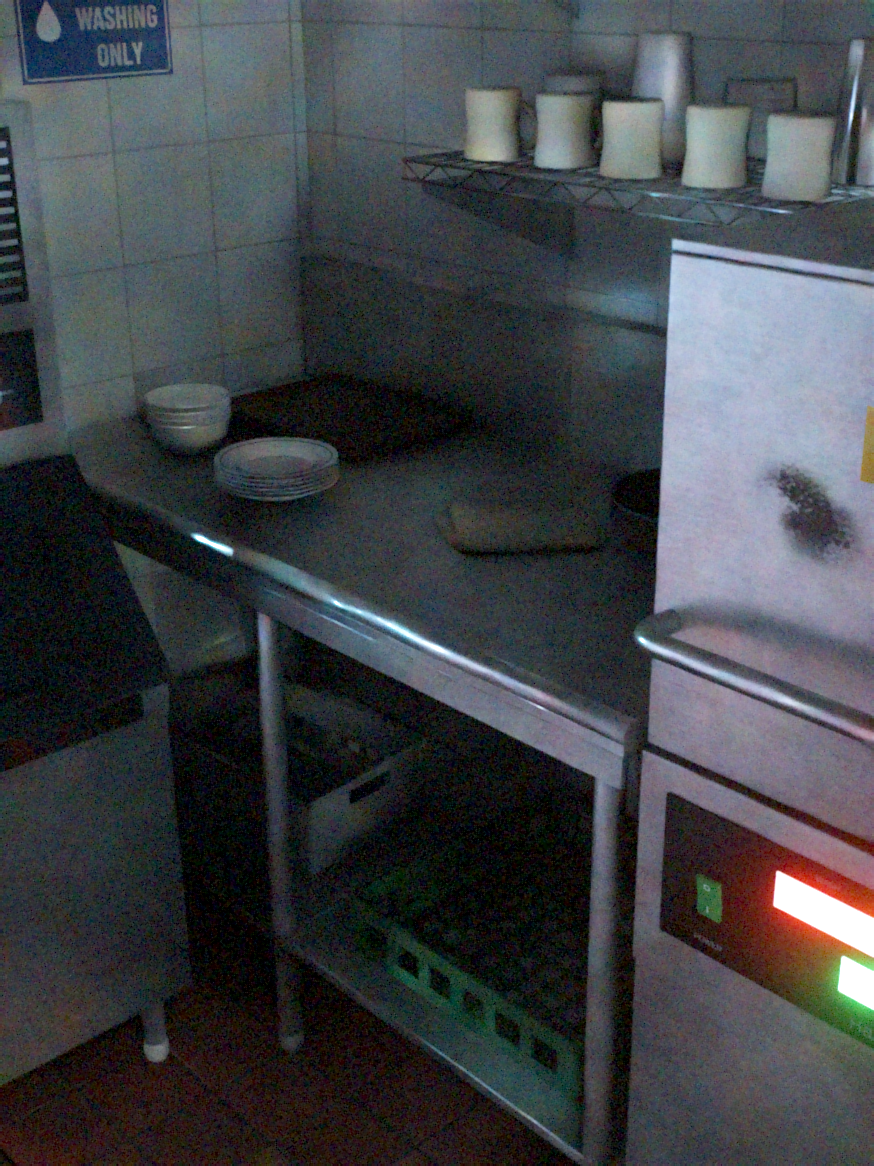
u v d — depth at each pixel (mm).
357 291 2917
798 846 1538
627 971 2358
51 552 2199
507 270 2672
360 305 2922
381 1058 2537
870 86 1903
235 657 3234
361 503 2399
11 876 2168
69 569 2205
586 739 1710
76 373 2782
